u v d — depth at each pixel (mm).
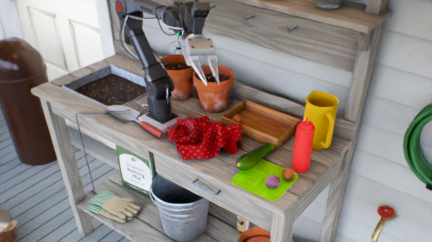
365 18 1265
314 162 1455
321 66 1593
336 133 1585
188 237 2020
